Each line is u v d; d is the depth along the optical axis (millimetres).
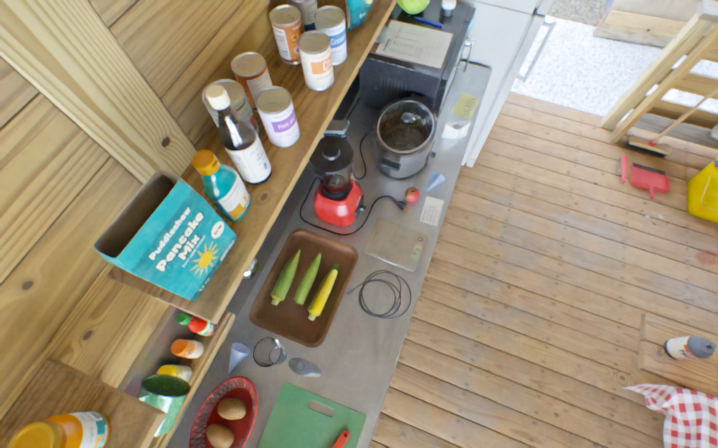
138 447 541
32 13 422
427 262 1335
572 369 2018
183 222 521
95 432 517
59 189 523
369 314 1245
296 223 1404
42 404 566
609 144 2722
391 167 1358
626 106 2562
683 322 2134
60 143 502
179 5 612
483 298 2193
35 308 549
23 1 410
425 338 2089
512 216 2441
